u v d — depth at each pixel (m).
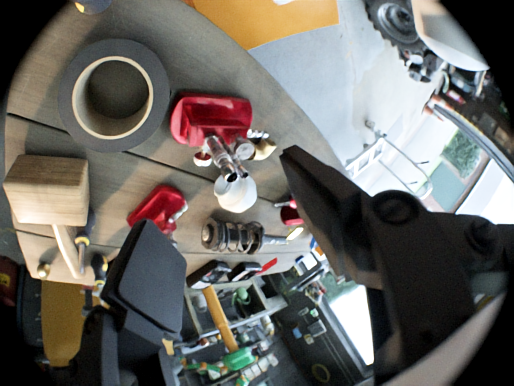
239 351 1.589
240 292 2.987
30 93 0.087
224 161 0.163
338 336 2.682
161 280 0.060
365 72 1.237
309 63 1.019
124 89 0.159
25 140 0.112
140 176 0.250
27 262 0.201
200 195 0.338
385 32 0.819
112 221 0.275
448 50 0.068
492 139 1.340
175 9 0.121
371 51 1.082
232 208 0.303
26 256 0.193
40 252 0.214
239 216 0.444
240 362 1.509
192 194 0.327
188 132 0.188
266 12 0.256
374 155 1.871
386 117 1.875
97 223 0.260
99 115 0.158
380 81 1.382
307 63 1.015
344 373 2.322
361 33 0.929
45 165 0.132
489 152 1.534
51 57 0.082
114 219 0.275
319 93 1.240
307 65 1.027
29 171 0.114
